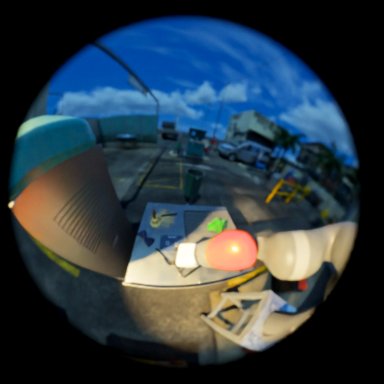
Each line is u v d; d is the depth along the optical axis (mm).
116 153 4130
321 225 1697
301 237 113
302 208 2612
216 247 239
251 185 3330
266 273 856
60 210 157
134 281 322
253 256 174
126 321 327
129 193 1888
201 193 2315
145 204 1719
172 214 713
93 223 320
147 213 694
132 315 408
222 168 4351
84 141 215
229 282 823
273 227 1634
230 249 206
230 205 2093
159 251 472
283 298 441
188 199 2047
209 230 649
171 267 420
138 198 1816
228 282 826
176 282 360
